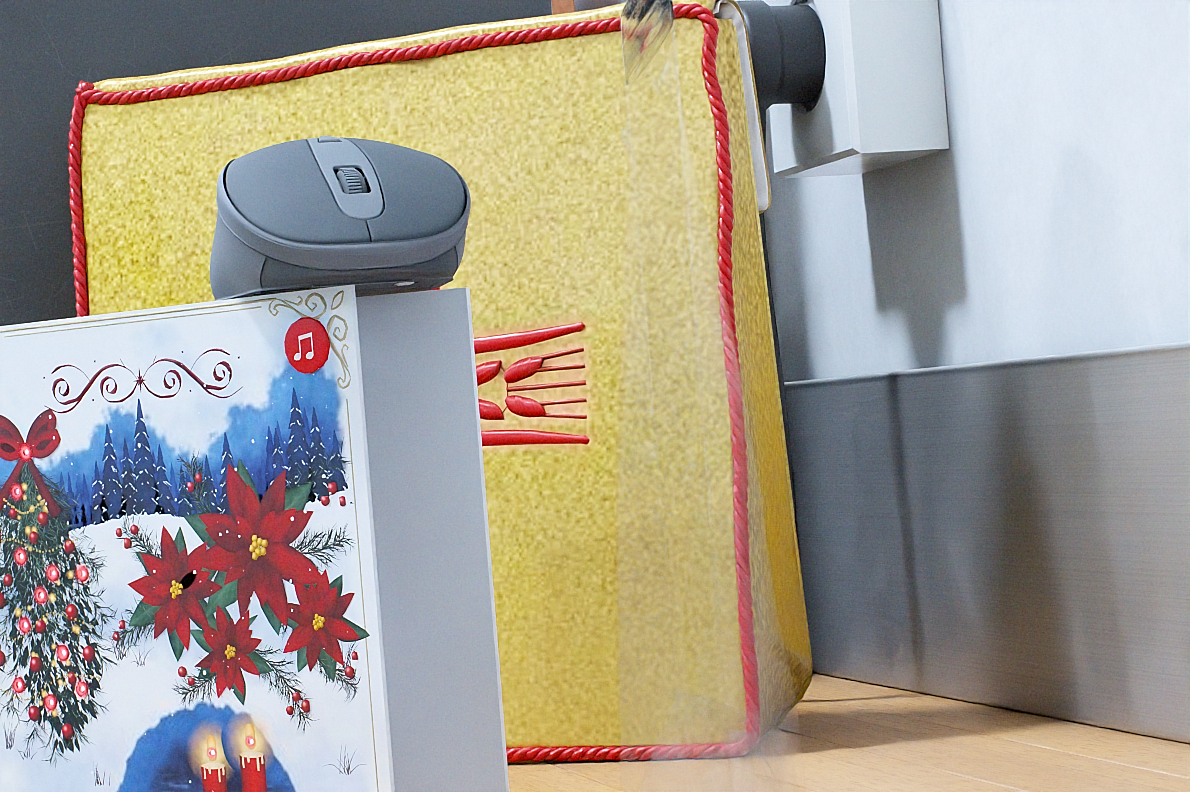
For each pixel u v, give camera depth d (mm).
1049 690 884
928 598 973
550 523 878
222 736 702
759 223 898
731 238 862
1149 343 830
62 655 732
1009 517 903
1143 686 821
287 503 688
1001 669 918
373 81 914
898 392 986
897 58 954
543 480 880
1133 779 738
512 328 888
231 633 699
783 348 1136
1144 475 810
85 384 724
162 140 943
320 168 684
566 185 885
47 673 735
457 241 682
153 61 1026
